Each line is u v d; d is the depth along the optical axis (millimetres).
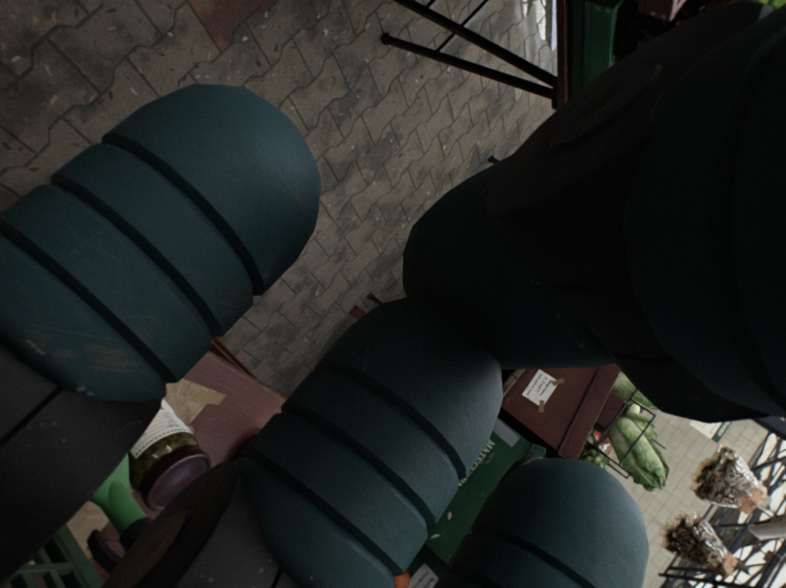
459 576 83
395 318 73
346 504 61
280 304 2248
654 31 1133
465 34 1550
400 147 2274
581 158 51
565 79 1353
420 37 2013
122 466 553
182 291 58
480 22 2221
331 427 65
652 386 62
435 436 68
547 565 77
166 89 1423
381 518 62
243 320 2135
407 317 73
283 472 63
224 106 62
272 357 2405
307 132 1860
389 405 66
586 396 2281
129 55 1309
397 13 1868
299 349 2526
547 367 78
